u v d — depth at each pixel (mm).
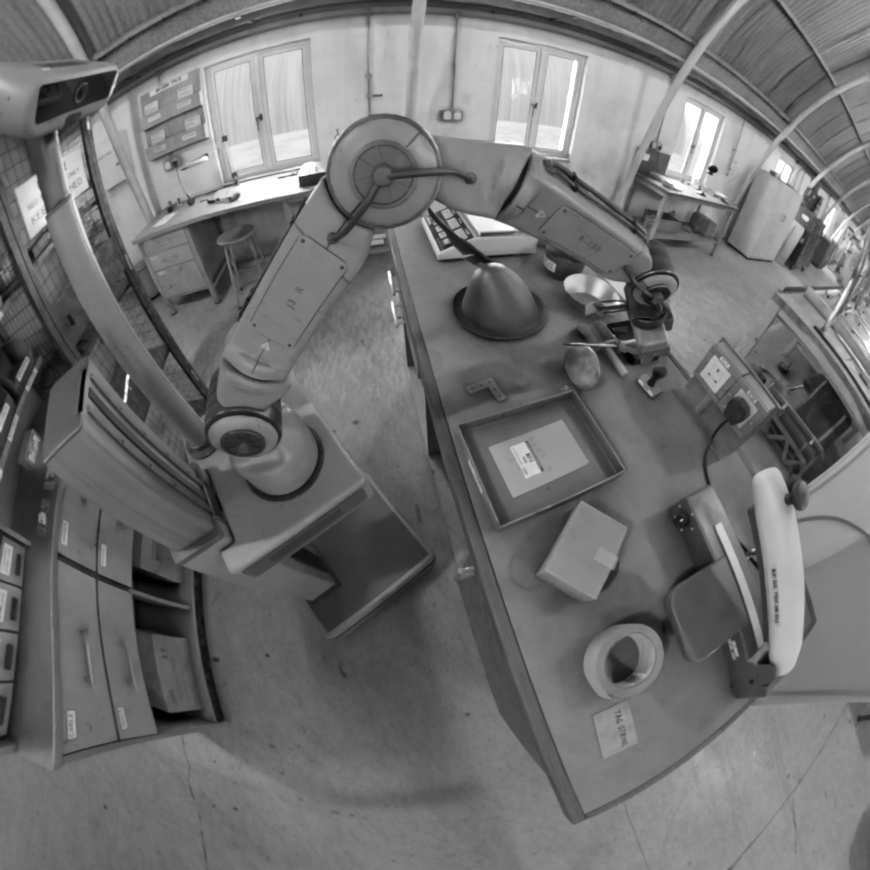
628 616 369
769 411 439
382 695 826
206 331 2033
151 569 723
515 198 271
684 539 434
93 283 236
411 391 1811
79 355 562
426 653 965
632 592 394
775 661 180
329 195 245
